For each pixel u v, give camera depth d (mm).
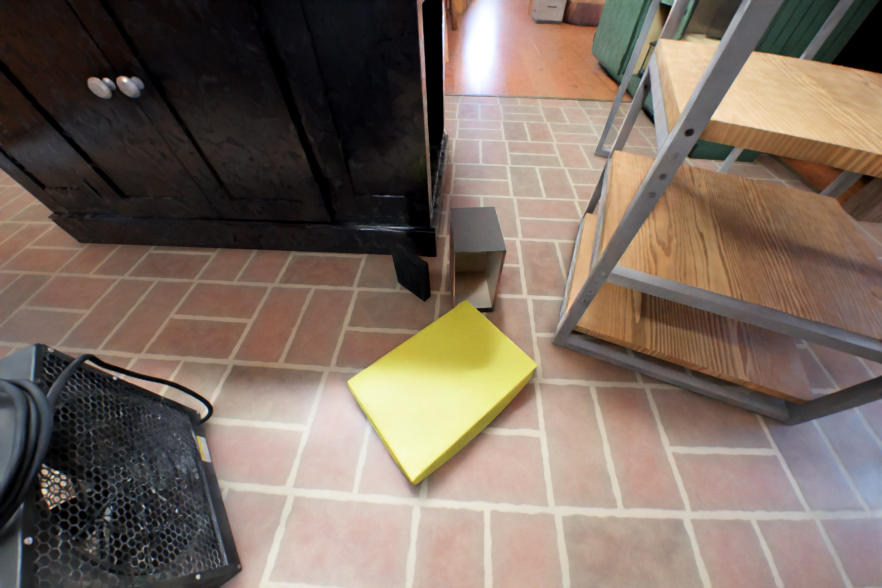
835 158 270
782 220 543
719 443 528
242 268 801
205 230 795
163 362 623
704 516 459
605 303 653
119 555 304
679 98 326
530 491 484
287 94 527
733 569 416
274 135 571
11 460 218
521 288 762
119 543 311
